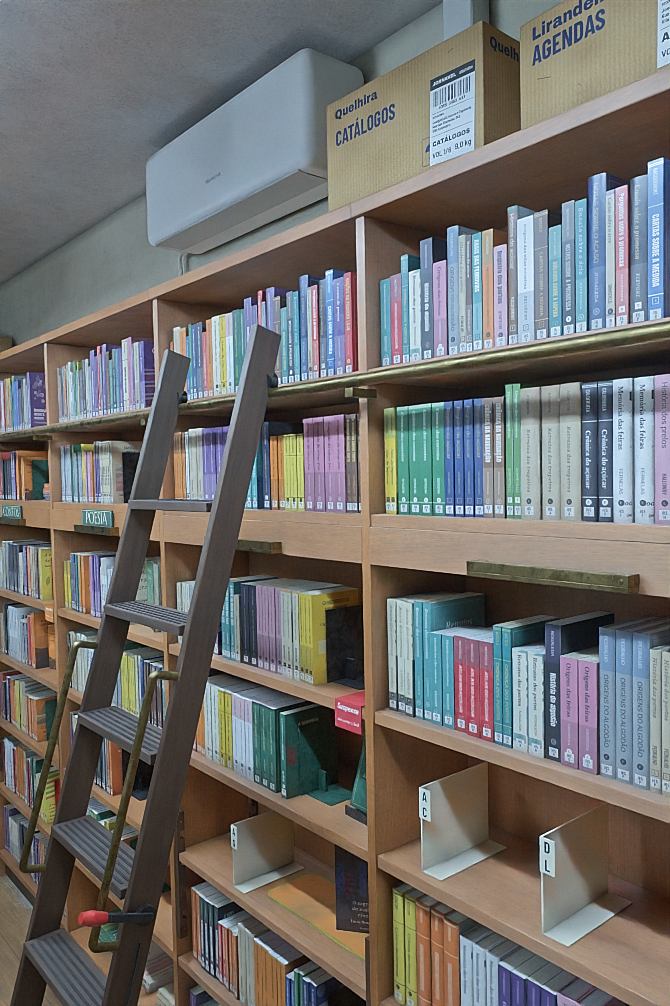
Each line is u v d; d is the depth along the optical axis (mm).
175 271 2739
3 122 2295
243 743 2039
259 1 1736
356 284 1647
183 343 2188
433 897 1490
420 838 1681
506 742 1371
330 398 1890
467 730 1440
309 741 1931
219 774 2084
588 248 1216
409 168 1453
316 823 1765
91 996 1598
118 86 2099
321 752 1956
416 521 1478
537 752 1323
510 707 1361
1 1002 2794
